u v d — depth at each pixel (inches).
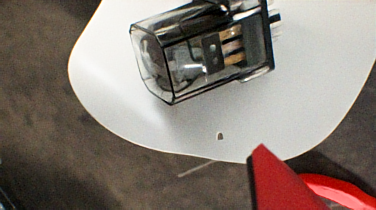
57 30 12.48
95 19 11.12
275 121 10.25
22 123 14.59
